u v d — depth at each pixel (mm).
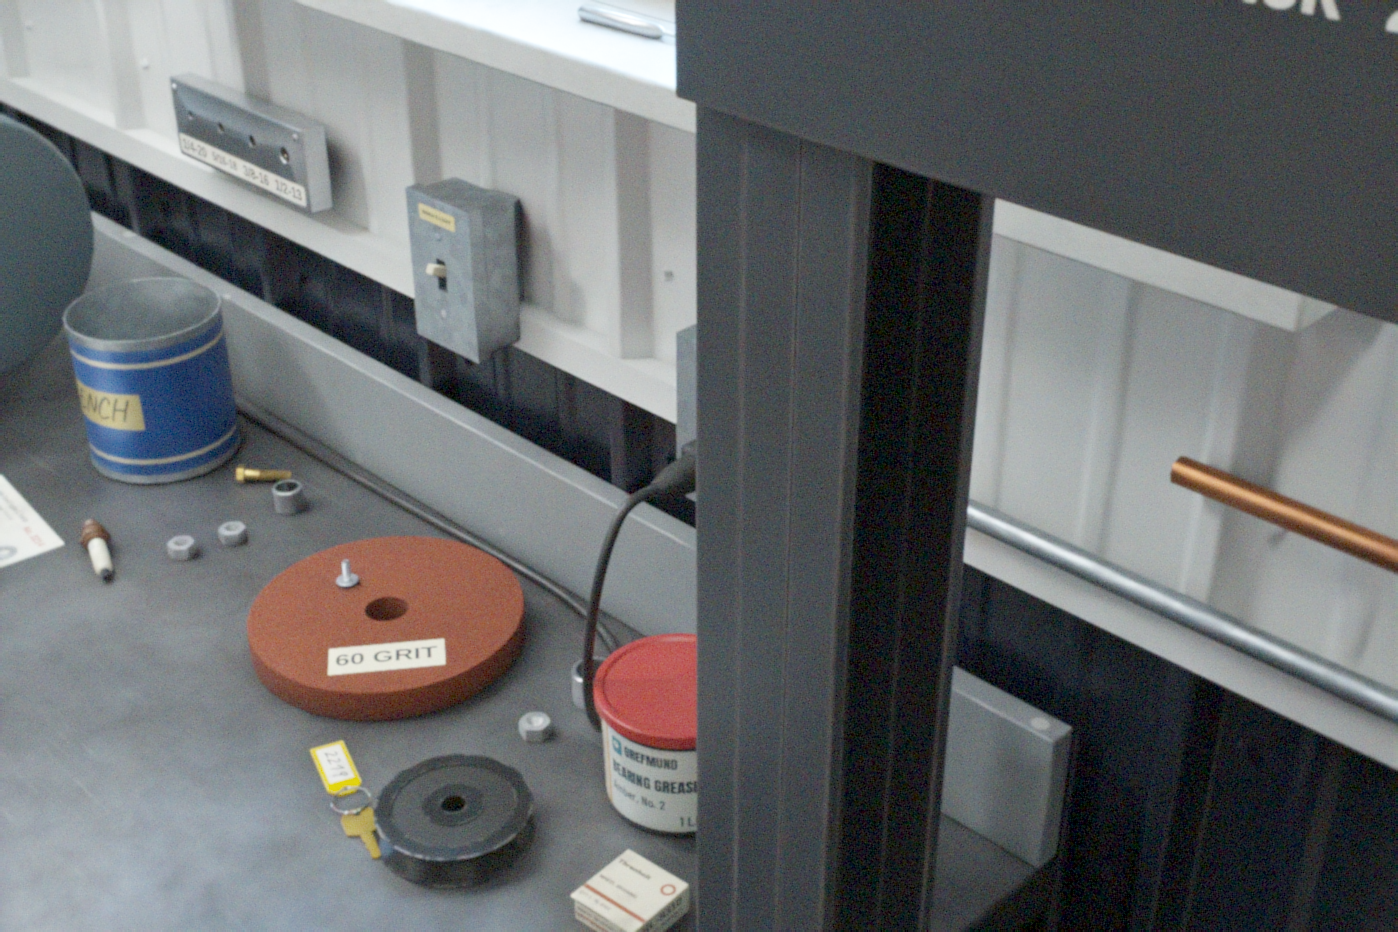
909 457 657
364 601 1279
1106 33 442
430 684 1193
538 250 1271
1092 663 1027
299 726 1192
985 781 1073
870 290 641
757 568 637
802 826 674
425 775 1112
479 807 1084
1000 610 1066
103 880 1063
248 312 1544
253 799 1127
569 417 1314
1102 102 450
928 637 686
